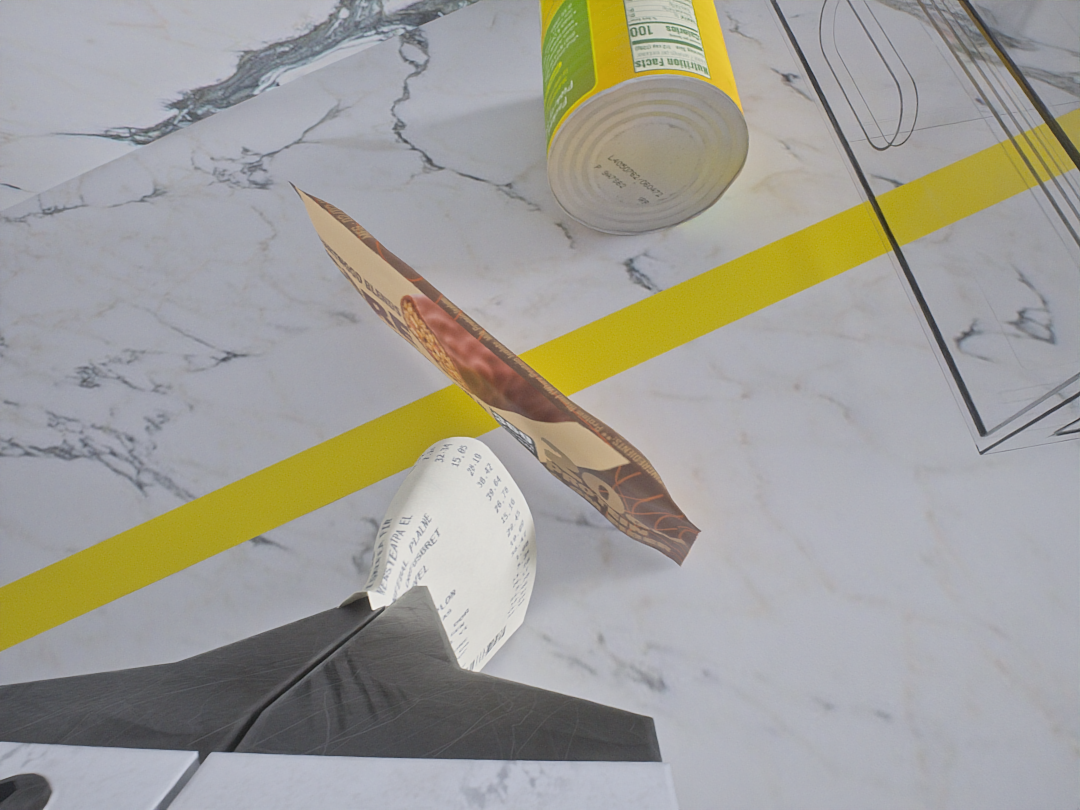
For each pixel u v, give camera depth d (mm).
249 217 292
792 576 190
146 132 322
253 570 217
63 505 239
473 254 262
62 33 269
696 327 232
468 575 126
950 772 163
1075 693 166
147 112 314
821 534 194
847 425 208
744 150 214
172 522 229
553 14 228
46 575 227
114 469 243
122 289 284
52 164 315
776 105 273
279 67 323
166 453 242
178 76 306
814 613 185
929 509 193
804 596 187
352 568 212
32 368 272
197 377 256
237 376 253
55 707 55
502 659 192
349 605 94
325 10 309
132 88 301
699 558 197
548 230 262
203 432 244
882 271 230
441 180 283
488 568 134
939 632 178
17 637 218
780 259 239
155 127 322
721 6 307
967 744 165
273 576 215
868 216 241
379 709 55
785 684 178
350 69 328
